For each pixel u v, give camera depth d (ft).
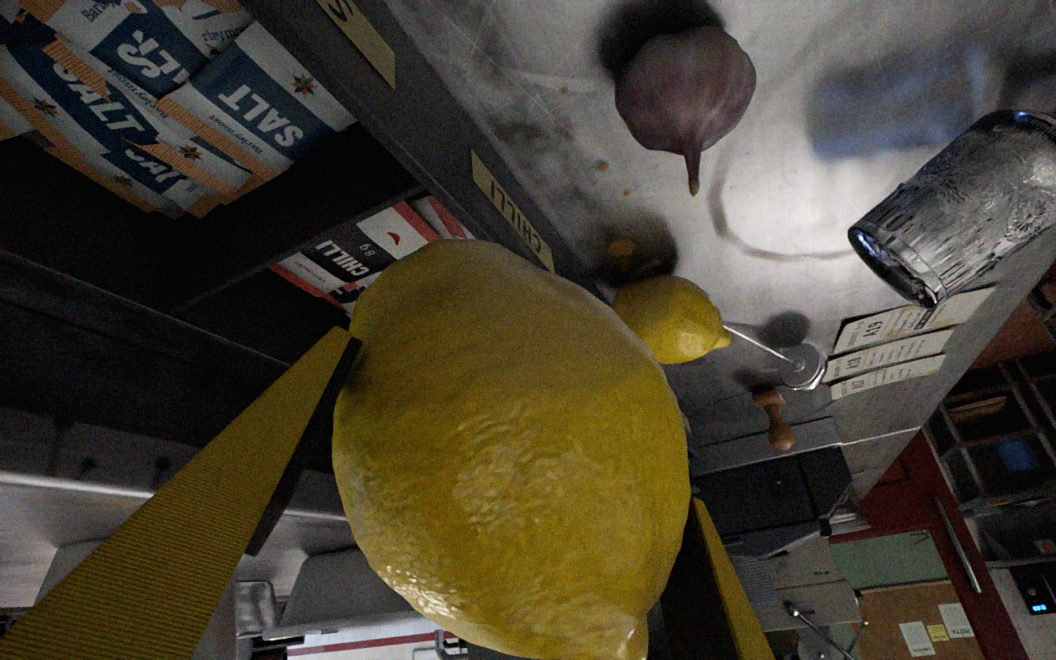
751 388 2.131
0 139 0.629
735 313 1.511
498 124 0.824
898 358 2.018
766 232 1.172
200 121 0.616
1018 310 9.120
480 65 0.730
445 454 0.231
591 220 1.062
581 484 0.231
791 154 0.961
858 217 1.163
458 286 0.277
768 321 1.586
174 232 0.844
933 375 2.279
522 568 0.234
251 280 0.960
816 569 5.493
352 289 0.974
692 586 0.306
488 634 0.250
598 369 0.255
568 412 0.236
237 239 0.771
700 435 2.695
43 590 0.884
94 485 0.684
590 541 0.236
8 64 0.547
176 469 0.782
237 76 0.568
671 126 0.707
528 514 0.230
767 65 0.786
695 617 0.294
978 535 12.169
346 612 1.263
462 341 0.250
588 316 0.277
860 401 2.504
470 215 0.679
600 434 0.240
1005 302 1.679
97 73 0.562
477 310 0.262
